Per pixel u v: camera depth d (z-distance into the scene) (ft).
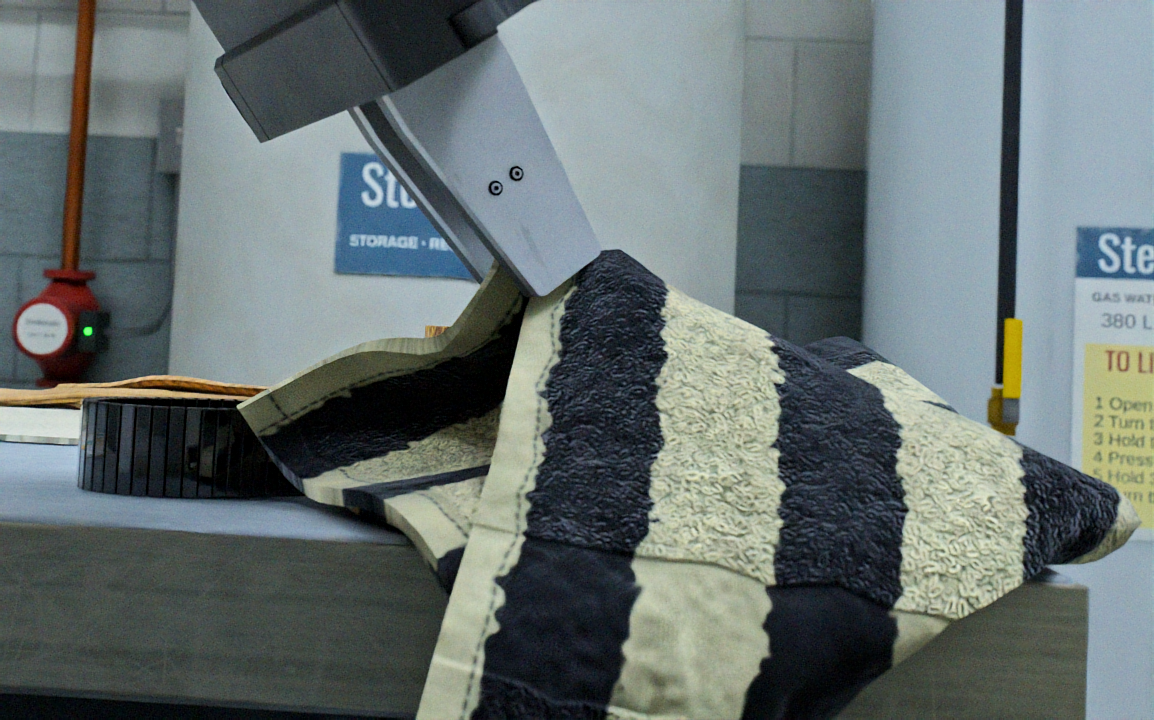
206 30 7.620
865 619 1.162
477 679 1.136
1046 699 1.232
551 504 1.228
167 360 9.492
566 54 6.980
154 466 1.451
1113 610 6.913
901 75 7.816
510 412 1.315
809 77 9.428
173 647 1.267
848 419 1.285
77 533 1.278
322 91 1.350
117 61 9.636
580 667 1.139
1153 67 7.045
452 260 6.855
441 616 1.259
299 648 1.263
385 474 1.410
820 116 9.408
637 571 1.177
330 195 6.994
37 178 9.608
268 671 1.262
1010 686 1.234
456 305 6.851
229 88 1.494
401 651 1.259
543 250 1.396
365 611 1.262
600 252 1.431
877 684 1.239
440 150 1.371
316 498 1.410
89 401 1.490
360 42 1.253
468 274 6.850
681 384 1.310
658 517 1.213
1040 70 7.229
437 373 1.471
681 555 1.185
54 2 9.681
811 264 9.349
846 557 1.188
